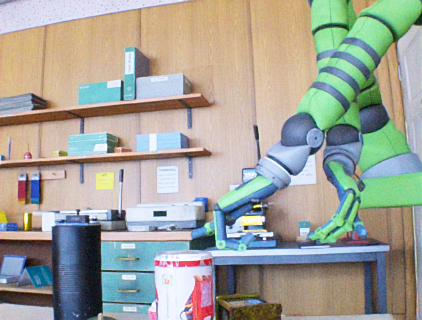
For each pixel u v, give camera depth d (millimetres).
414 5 764
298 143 740
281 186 743
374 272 2643
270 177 735
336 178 796
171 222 2561
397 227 2648
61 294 809
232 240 764
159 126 3092
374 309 2611
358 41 753
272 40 2991
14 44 3487
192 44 3120
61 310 806
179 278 702
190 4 3167
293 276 2753
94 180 3150
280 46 2973
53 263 831
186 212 2548
